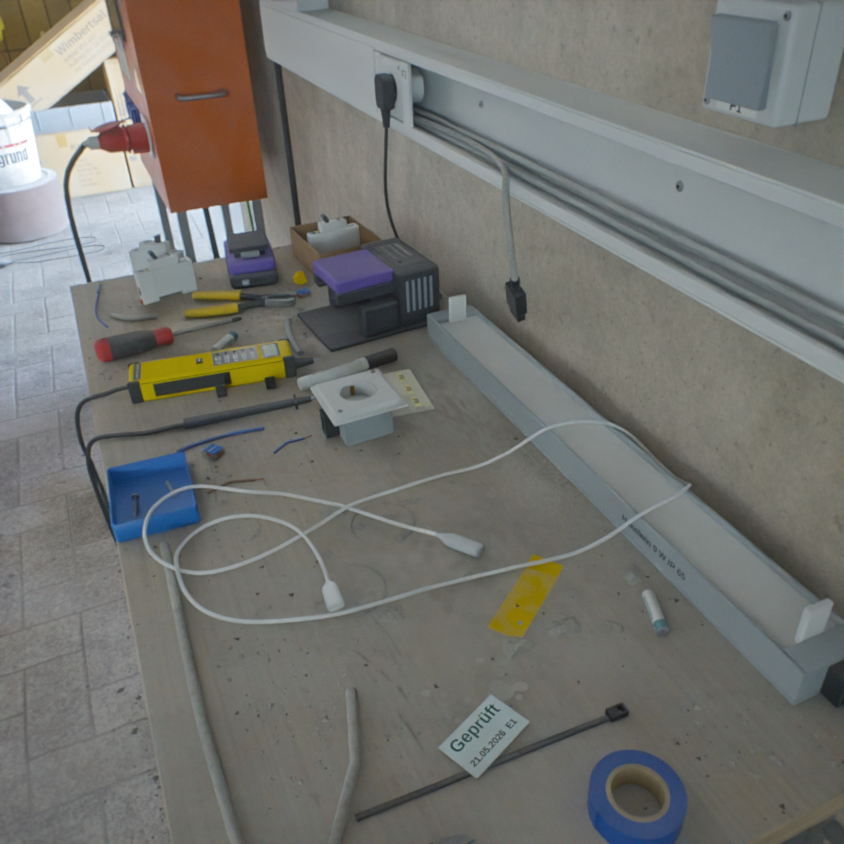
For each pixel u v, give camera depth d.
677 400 0.793
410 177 1.278
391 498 0.809
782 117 0.537
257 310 1.187
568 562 0.724
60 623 1.837
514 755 0.563
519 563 0.725
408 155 1.263
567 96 0.768
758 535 0.734
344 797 0.533
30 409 2.621
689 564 0.667
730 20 0.535
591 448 0.818
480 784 0.548
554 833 0.518
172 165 1.876
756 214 0.633
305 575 0.722
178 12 1.726
